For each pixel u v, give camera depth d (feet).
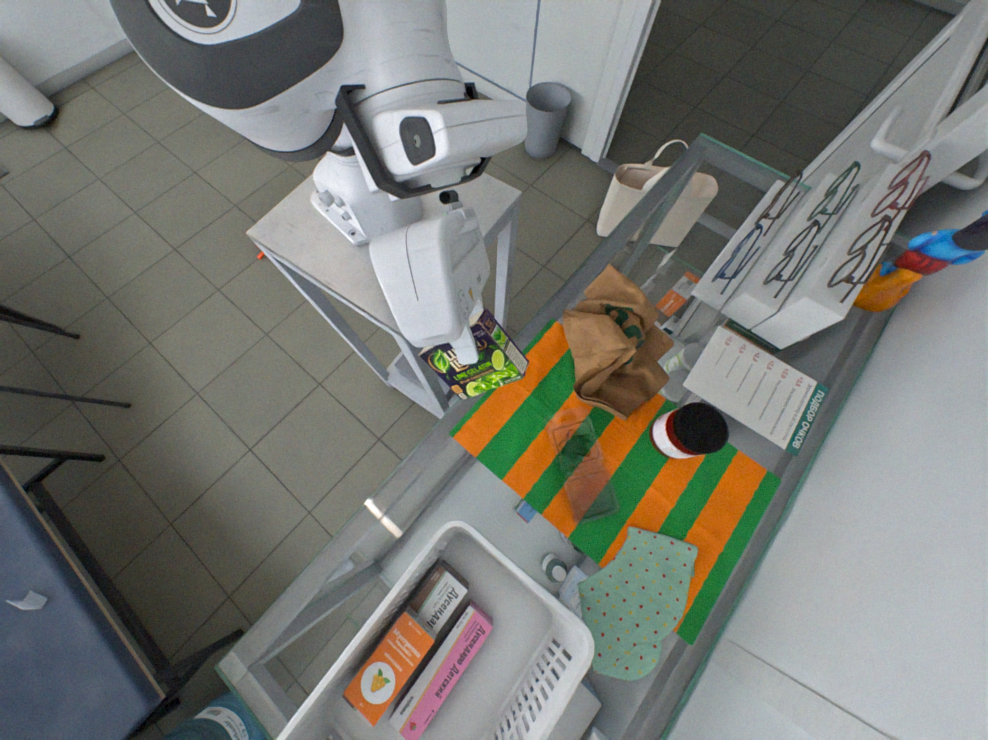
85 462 4.844
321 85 0.680
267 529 4.535
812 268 1.657
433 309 0.686
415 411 5.043
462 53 6.925
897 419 1.385
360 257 2.047
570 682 1.092
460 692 1.307
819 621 1.113
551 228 6.122
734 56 7.644
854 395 1.685
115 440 4.943
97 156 6.811
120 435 4.966
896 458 1.274
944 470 1.106
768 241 1.950
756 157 6.639
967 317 1.437
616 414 1.570
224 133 6.992
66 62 7.328
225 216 6.280
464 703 1.296
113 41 7.625
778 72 7.453
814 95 7.201
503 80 6.771
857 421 1.555
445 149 0.601
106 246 6.082
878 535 1.141
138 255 6.011
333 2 0.590
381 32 0.633
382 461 4.811
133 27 0.555
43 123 6.962
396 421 4.996
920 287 1.821
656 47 7.774
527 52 6.069
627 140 6.821
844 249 1.573
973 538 0.929
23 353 5.410
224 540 4.496
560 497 1.544
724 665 1.280
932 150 1.849
